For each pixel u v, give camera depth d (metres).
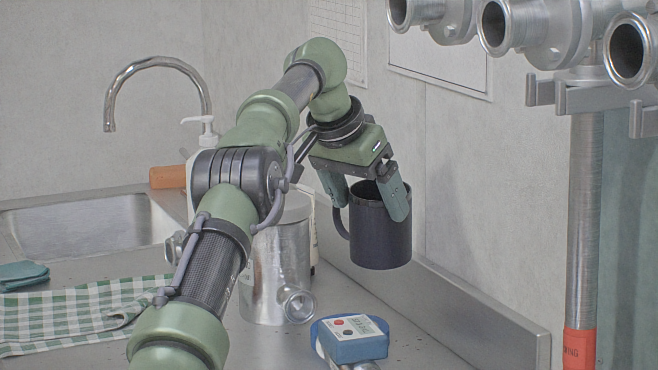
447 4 1.020
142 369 0.859
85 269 1.963
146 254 2.034
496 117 1.453
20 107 2.420
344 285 1.859
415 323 1.687
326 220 1.953
